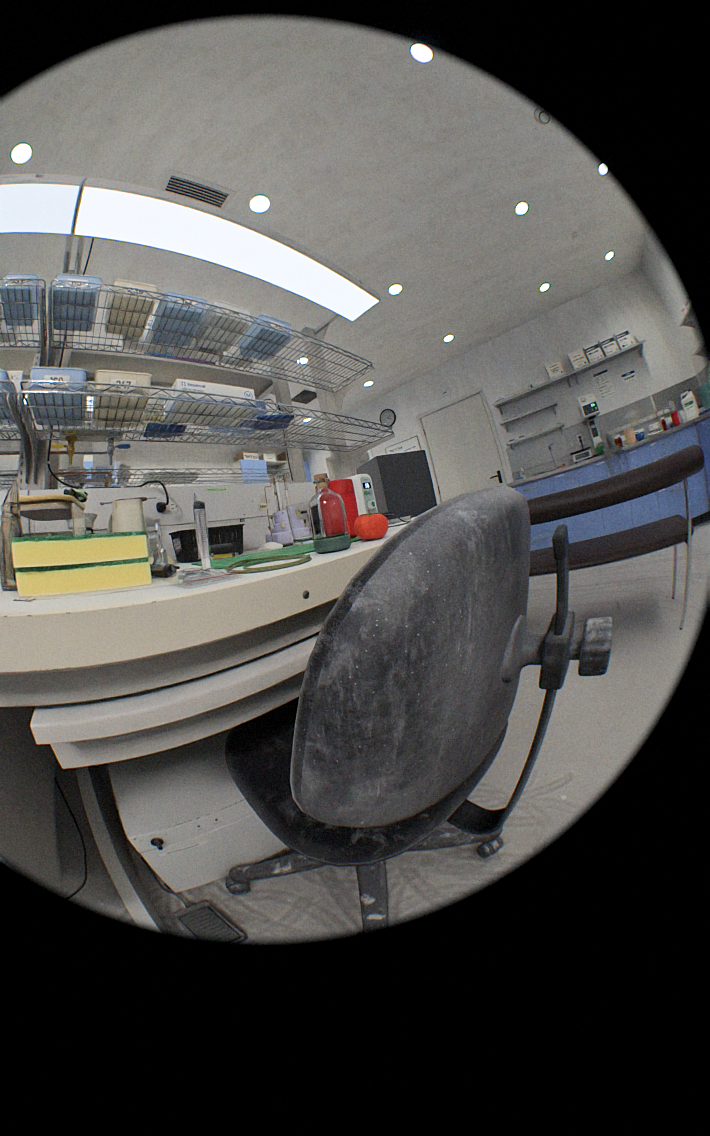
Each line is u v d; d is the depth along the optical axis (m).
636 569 0.768
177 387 0.705
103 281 1.467
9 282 0.464
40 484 0.681
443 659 0.140
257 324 0.973
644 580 0.613
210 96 0.466
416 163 0.804
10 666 0.114
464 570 0.149
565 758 0.223
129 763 0.440
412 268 1.681
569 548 0.915
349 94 0.452
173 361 1.503
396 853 0.103
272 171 0.949
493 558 0.160
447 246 1.405
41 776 0.242
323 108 0.555
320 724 0.142
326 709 0.143
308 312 2.202
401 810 0.116
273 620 0.234
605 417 1.505
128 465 1.288
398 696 0.132
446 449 3.282
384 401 4.066
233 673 0.235
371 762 0.124
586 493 0.679
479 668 0.152
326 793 0.125
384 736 0.128
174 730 0.196
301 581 0.260
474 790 0.334
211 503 0.943
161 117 0.529
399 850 0.104
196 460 4.592
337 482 0.566
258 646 0.256
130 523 0.659
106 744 0.159
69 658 0.141
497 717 0.163
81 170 0.667
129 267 1.428
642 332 0.851
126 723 0.155
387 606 0.147
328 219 1.292
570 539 1.587
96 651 0.153
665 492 0.716
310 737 0.144
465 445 3.054
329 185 1.043
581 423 1.772
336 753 0.131
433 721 0.135
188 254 0.854
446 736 0.136
